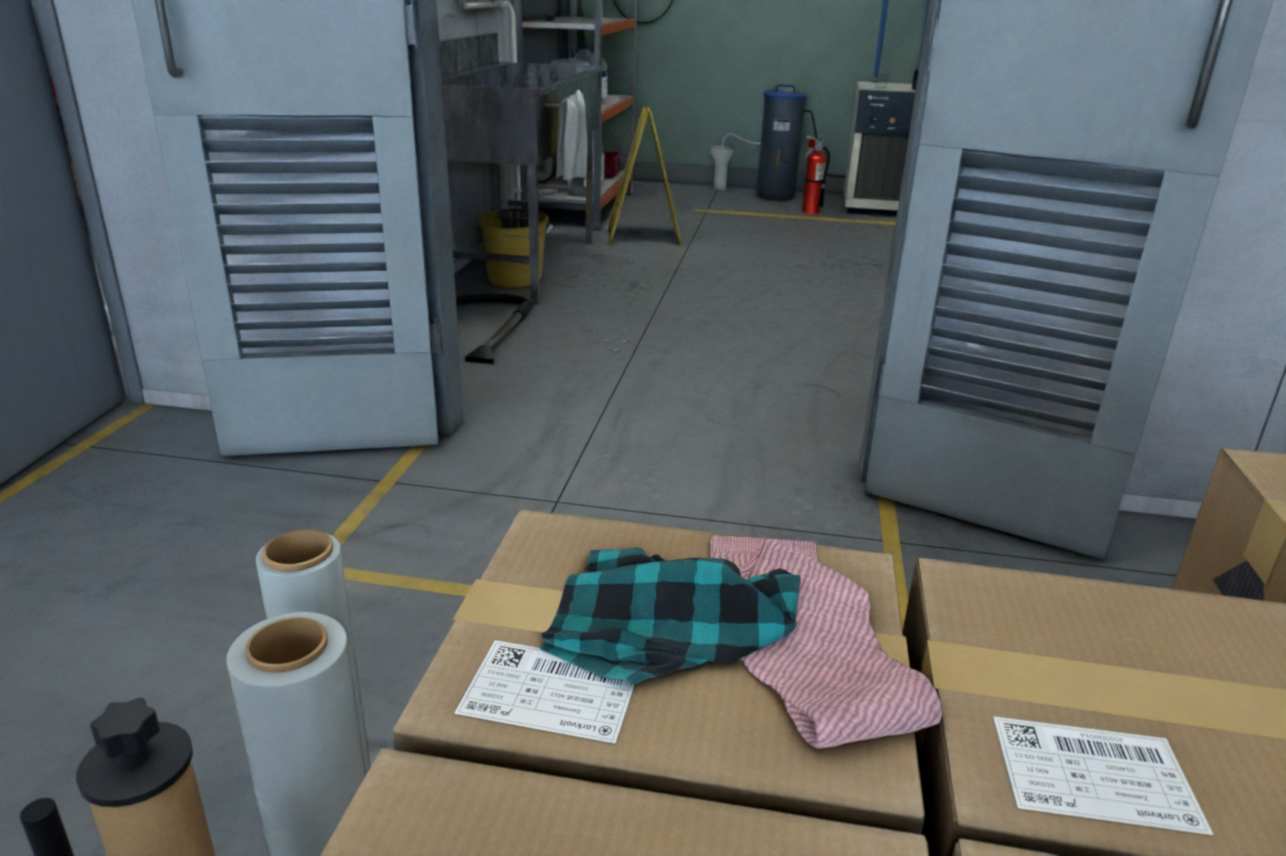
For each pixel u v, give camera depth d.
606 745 0.534
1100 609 0.665
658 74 5.546
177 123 2.026
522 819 0.486
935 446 2.164
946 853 0.505
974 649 0.620
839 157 5.565
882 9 5.077
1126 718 0.565
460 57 3.735
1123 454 1.955
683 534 0.739
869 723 0.531
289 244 2.181
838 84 5.390
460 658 0.598
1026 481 2.084
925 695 0.549
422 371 2.376
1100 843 0.482
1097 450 1.979
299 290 2.266
